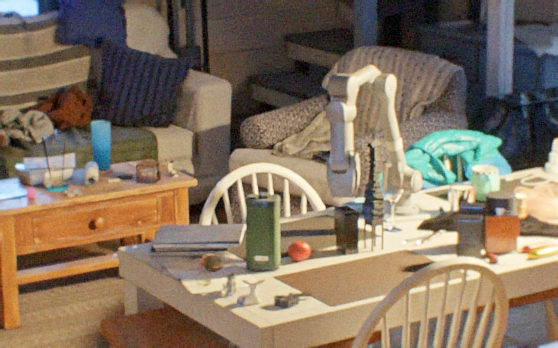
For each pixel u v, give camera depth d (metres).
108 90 7.362
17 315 5.878
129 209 6.033
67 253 6.852
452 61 7.932
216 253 4.310
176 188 6.115
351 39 8.478
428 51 8.097
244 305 3.898
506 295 3.919
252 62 8.597
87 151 6.998
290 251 4.229
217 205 7.504
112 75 7.379
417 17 8.903
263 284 4.060
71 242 5.936
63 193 5.948
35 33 7.420
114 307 6.106
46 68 7.452
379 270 4.153
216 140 7.370
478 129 6.883
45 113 7.225
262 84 8.469
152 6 8.184
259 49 8.604
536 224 4.470
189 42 8.126
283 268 4.190
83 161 6.988
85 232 5.956
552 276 4.240
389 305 3.700
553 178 5.092
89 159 7.005
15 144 7.026
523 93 7.047
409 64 6.818
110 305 6.130
